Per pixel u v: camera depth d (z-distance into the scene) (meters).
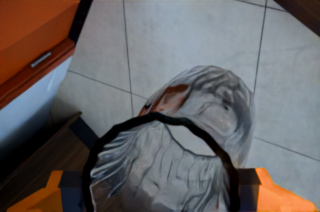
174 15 1.764
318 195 1.907
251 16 1.588
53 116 2.660
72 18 2.043
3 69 1.796
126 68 2.085
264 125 1.843
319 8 0.354
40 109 2.466
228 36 1.687
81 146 2.403
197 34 1.758
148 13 1.827
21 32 1.131
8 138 2.342
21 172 2.169
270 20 1.558
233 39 1.683
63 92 2.464
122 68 2.100
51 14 1.206
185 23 1.758
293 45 1.566
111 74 2.166
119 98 2.238
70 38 2.168
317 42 1.513
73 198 0.193
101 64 2.162
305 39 1.530
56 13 1.223
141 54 1.982
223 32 1.688
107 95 2.275
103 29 2.018
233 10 1.612
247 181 0.195
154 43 1.904
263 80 1.718
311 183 1.889
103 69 2.176
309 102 1.665
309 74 1.598
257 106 1.806
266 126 1.841
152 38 1.894
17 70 1.924
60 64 2.179
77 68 2.278
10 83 1.909
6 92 1.878
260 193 0.193
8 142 2.391
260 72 1.704
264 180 0.195
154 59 1.957
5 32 1.082
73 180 0.196
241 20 1.618
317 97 1.635
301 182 1.916
